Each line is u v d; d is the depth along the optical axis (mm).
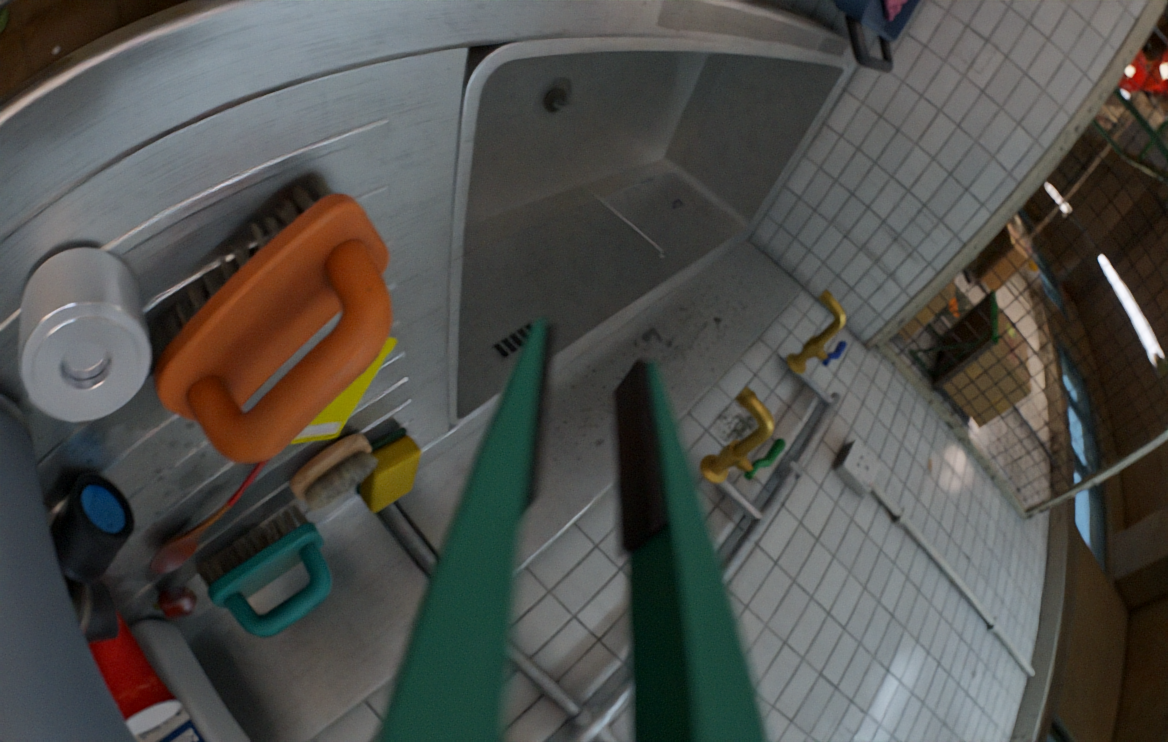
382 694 449
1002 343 942
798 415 895
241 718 346
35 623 55
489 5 190
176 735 213
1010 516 931
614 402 81
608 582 619
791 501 775
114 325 114
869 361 1071
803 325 1063
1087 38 339
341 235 195
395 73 190
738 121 928
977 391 1008
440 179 276
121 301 117
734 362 914
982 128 625
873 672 614
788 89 806
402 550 547
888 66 597
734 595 651
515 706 489
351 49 158
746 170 988
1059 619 682
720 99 922
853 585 707
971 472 971
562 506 645
